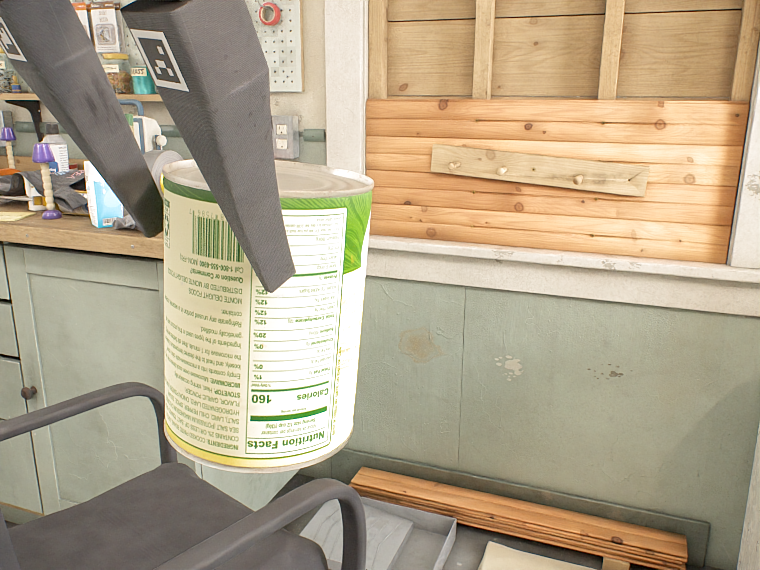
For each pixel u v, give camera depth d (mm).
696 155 1524
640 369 1691
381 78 1764
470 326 1828
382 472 2008
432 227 1796
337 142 1811
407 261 1828
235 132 168
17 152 2261
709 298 1574
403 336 1910
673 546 1684
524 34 1648
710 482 1699
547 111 1616
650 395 1699
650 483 1757
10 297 1594
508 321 1785
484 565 1741
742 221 1506
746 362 1596
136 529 1098
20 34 205
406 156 1772
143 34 153
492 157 1672
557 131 1619
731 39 1495
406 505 1915
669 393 1680
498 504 1856
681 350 1643
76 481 1679
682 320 1625
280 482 1903
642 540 1707
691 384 1655
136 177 246
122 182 242
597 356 1722
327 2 1723
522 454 1869
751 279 1502
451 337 1857
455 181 1742
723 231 1543
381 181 1816
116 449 1597
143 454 1569
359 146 1791
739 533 1706
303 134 1855
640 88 1586
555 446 1827
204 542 827
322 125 1836
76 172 1723
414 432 1977
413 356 1914
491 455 1904
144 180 249
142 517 1130
